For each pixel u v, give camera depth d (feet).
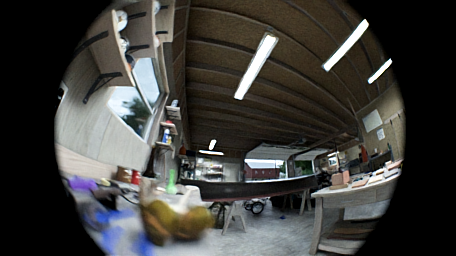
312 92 8.647
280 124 14.831
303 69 6.635
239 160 22.686
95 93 0.840
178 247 0.355
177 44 3.942
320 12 2.332
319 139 20.071
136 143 2.572
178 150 9.445
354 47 3.040
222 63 7.019
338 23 2.301
